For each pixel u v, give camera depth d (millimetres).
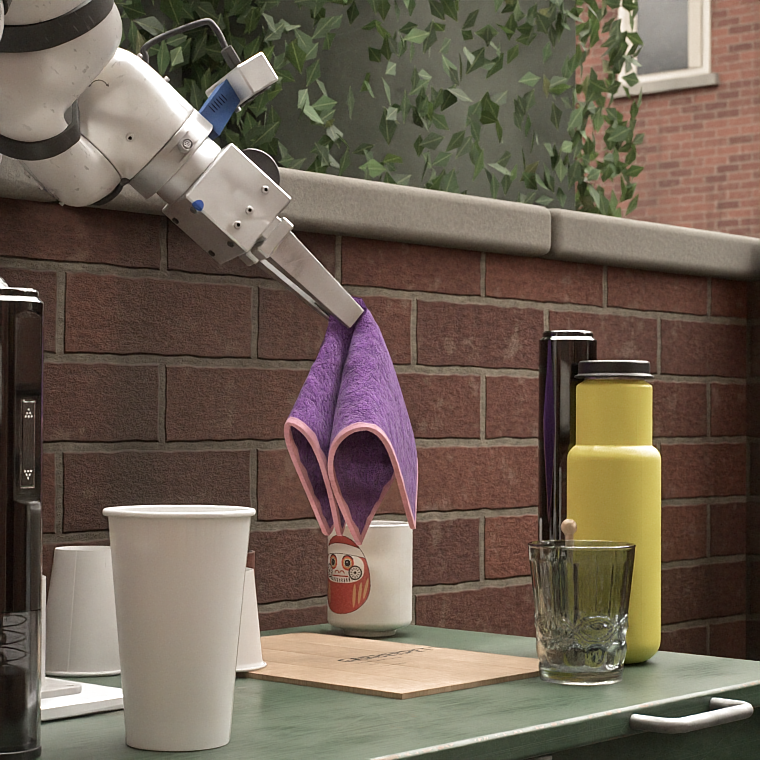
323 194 1729
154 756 1041
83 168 1364
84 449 1545
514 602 1984
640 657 1430
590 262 2078
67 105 1326
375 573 1594
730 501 2319
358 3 2349
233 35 2260
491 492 1956
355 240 1799
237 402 1678
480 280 1945
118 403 1573
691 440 2252
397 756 1052
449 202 1868
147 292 1598
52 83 1299
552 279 2041
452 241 1877
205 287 1649
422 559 1870
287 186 1693
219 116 1432
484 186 2539
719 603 2297
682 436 2237
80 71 1312
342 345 1462
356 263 1800
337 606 1606
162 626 1051
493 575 1957
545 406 1502
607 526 1424
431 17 2457
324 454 1416
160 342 1609
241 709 1209
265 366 1705
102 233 1561
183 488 1628
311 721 1163
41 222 1513
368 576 1594
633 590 1424
